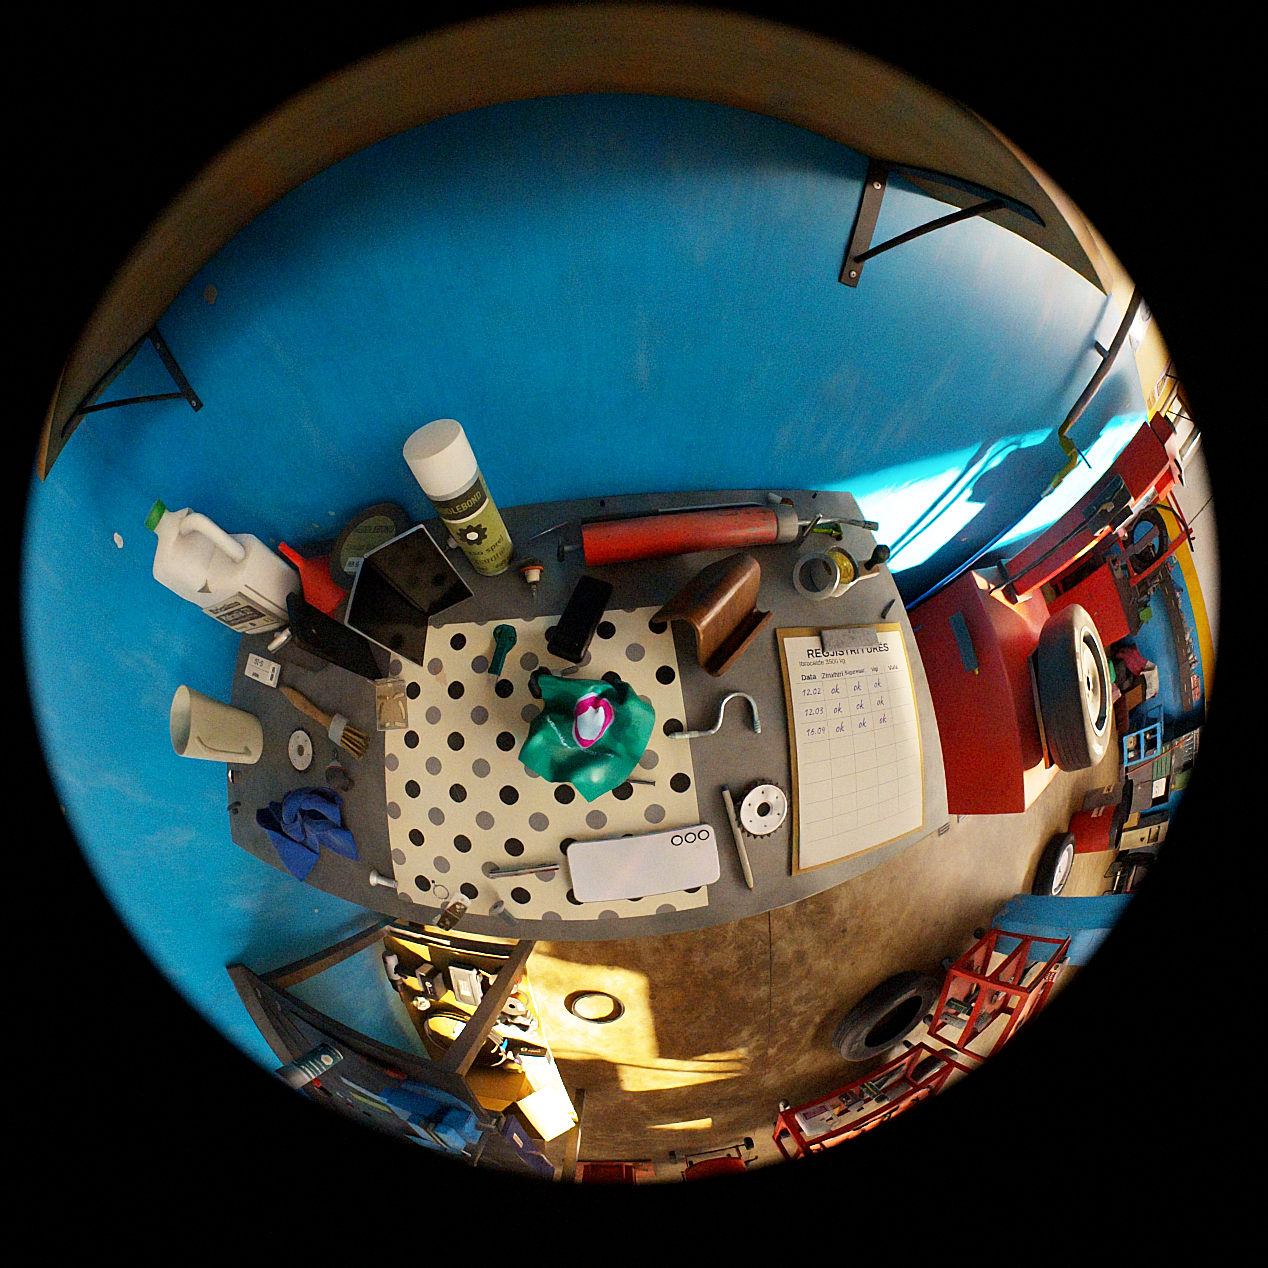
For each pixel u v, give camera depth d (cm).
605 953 77.9
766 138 8.5
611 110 7.3
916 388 32.2
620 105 6.8
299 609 27.2
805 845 29.3
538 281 22.7
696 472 49.3
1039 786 41.0
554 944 79.3
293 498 39.0
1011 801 46.1
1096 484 27.8
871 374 31.8
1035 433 32.1
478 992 48.6
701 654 37.2
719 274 22.9
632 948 79.1
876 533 68.8
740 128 8.0
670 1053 47.5
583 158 11.8
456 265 19.4
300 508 41.4
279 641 30.0
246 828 24.6
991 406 30.8
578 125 8.6
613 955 77.5
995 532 71.7
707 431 42.1
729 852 30.2
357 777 32.5
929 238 12.2
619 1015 60.9
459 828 31.0
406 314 22.3
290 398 24.9
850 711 36.4
